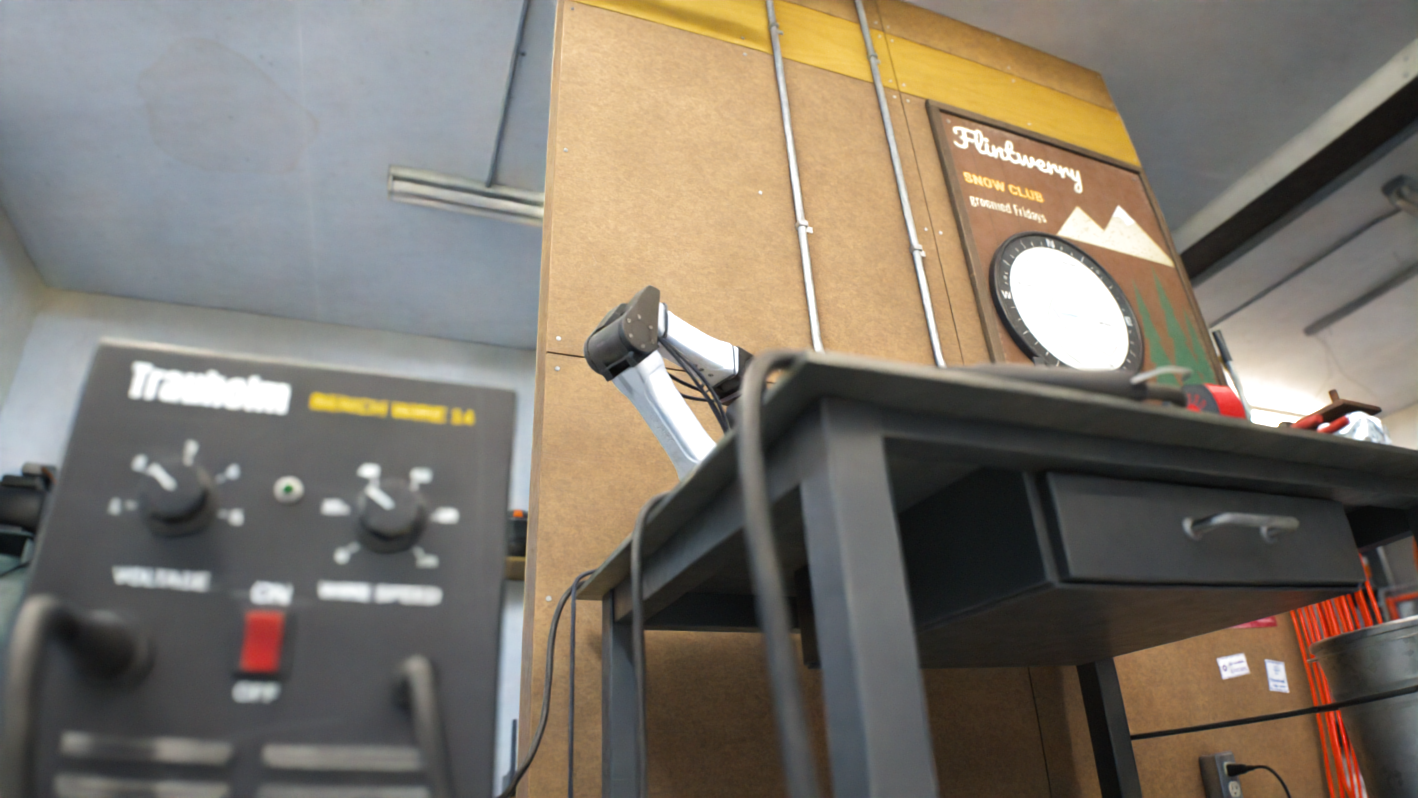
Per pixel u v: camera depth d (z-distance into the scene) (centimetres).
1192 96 272.4
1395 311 412.6
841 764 51.0
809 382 58.0
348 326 388.0
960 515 77.0
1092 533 67.1
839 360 55.8
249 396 51.4
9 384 318.1
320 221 317.3
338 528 49.9
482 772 46.5
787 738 42.8
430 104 266.4
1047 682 145.5
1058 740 140.8
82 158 274.2
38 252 320.2
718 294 159.6
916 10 236.8
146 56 237.6
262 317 374.6
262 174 290.8
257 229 319.0
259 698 44.1
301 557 48.3
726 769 118.9
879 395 60.4
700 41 193.5
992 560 71.9
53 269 331.8
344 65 249.0
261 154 281.5
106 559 44.2
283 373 53.0
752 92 191.4
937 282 183.8
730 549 79.0
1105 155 234.0
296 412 52.1
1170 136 291.0
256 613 44.8
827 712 53.5
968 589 74.5
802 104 196.0
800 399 60.5
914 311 176.8
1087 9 239.7
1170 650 159.5
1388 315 416.5
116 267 334.4
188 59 240.6
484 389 57.6
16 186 283.1
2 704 28.3
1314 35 245.2
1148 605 75.9
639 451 137.7
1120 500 70.1
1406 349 455.0
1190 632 95.8
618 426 138.5
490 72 255.9
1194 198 324.2
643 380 108.7
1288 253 361.2
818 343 160.2
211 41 235.5
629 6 190.4
